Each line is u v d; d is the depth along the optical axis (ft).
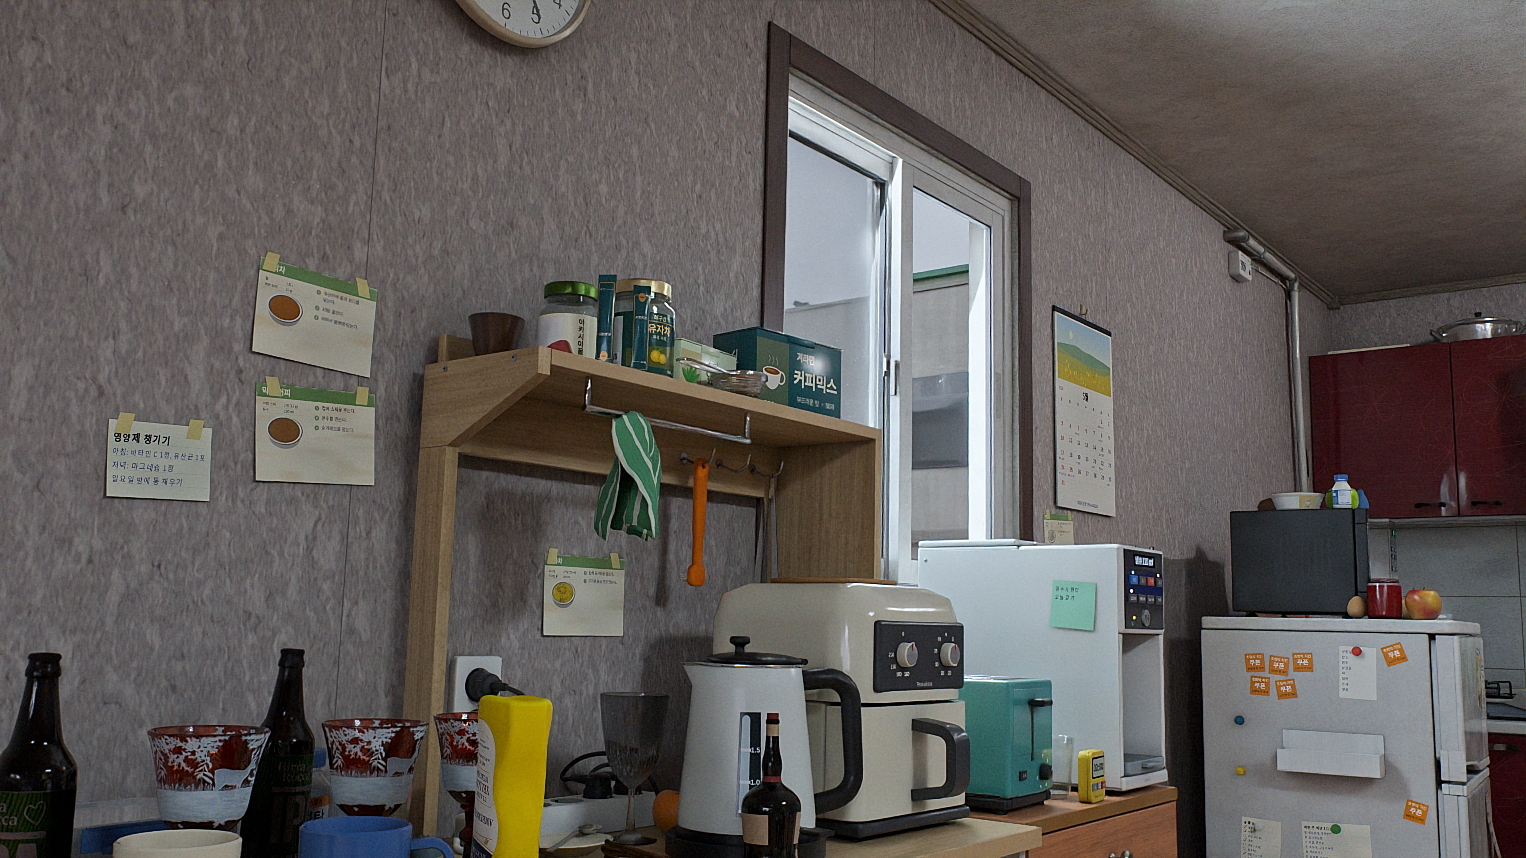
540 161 5.584
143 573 4.089
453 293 5.156
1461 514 13.813
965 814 5.509
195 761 3.264
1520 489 13.494
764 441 6.379
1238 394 12.916
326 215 4.717
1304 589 10.336
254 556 4.395
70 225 3.986
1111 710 6.637
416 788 4.639
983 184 8.957
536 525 5.415
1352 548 10.174
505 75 5.459
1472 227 13.072
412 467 4.938
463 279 5.201
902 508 7.851
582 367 4.688
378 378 4.845
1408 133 10.680
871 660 5.095
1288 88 9.865
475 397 4.719
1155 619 7.025
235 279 4.413
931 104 8.361
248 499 4.393
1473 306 14.971
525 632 5.325
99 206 4.062
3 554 3.766
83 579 3.941
